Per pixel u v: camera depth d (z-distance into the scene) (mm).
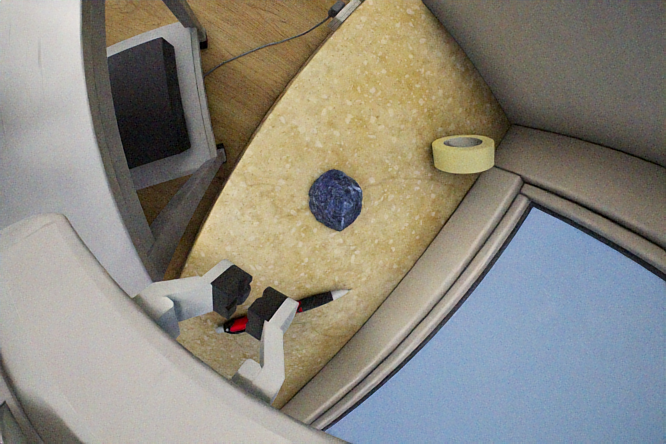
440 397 197
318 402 274
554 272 172
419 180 235
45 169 108
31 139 93
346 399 258
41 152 101
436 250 260
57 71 86
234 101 750
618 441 62
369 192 222
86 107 109
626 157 126
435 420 186
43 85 83
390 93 191
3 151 79
